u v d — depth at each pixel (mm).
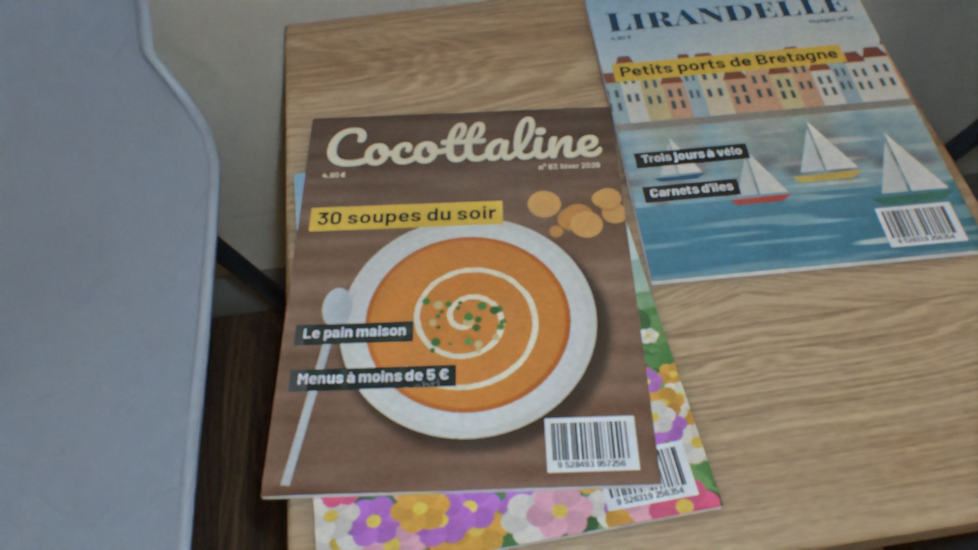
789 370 483
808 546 428
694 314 506
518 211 543
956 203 539
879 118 583
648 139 580
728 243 528
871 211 538
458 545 429
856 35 631
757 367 485
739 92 602
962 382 474
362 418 465
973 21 803
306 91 627
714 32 639
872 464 450
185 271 490
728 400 474
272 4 680
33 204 546
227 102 758
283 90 755
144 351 465
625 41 637
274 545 870
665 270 519
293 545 437
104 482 422
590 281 510
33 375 472
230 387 975
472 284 512
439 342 490
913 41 814
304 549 436
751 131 580
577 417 461
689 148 574
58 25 533
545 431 457
